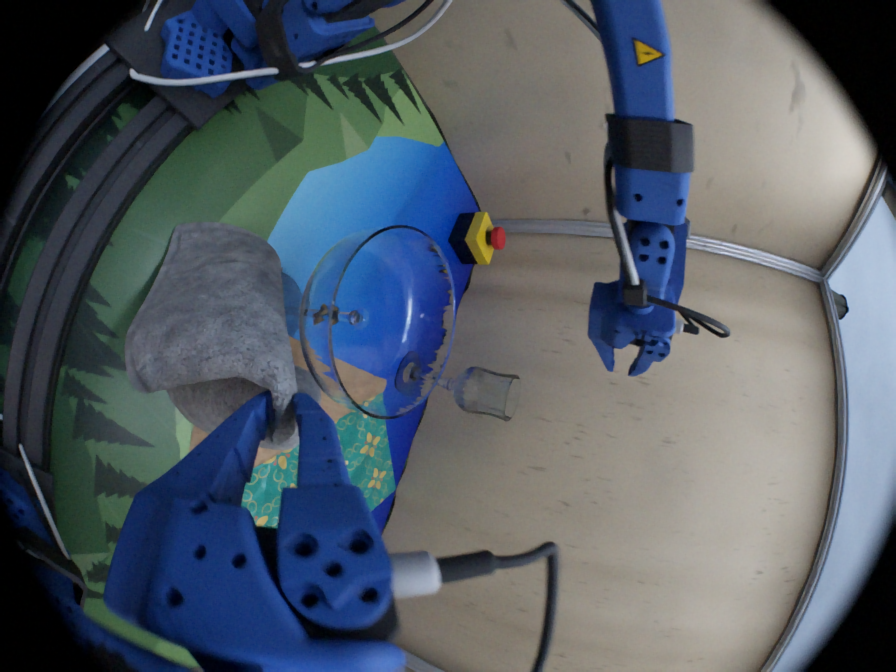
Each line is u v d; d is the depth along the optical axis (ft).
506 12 0.567
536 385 1.414
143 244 0.384
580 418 1.259
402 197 1.173
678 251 0.545
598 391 1.277
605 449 1.169
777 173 0.565
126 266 0.355
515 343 1.568
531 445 1.324
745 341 0.988
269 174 0.643
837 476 0.406
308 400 0.327
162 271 0.400
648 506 0.973
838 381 0.554
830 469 0.470
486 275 1.810
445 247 1.543
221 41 0.217
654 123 0.219
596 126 0.974
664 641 0.622
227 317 0.330
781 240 0.841
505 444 1.375
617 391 1.240
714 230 1.133
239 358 0.293
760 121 0.434
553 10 0.500
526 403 1.394
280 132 0.617
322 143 0.761
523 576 1.082
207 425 0.406
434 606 1.157
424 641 1.060
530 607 0.982
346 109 0.786
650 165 0.263
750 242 1.020
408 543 1.344
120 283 0.349
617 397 1.226
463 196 1.614
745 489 0.771
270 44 0.228
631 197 0.329
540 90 0.910
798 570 0.369
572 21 0.521
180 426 0.535
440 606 1.147
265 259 0.534
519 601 1.015
